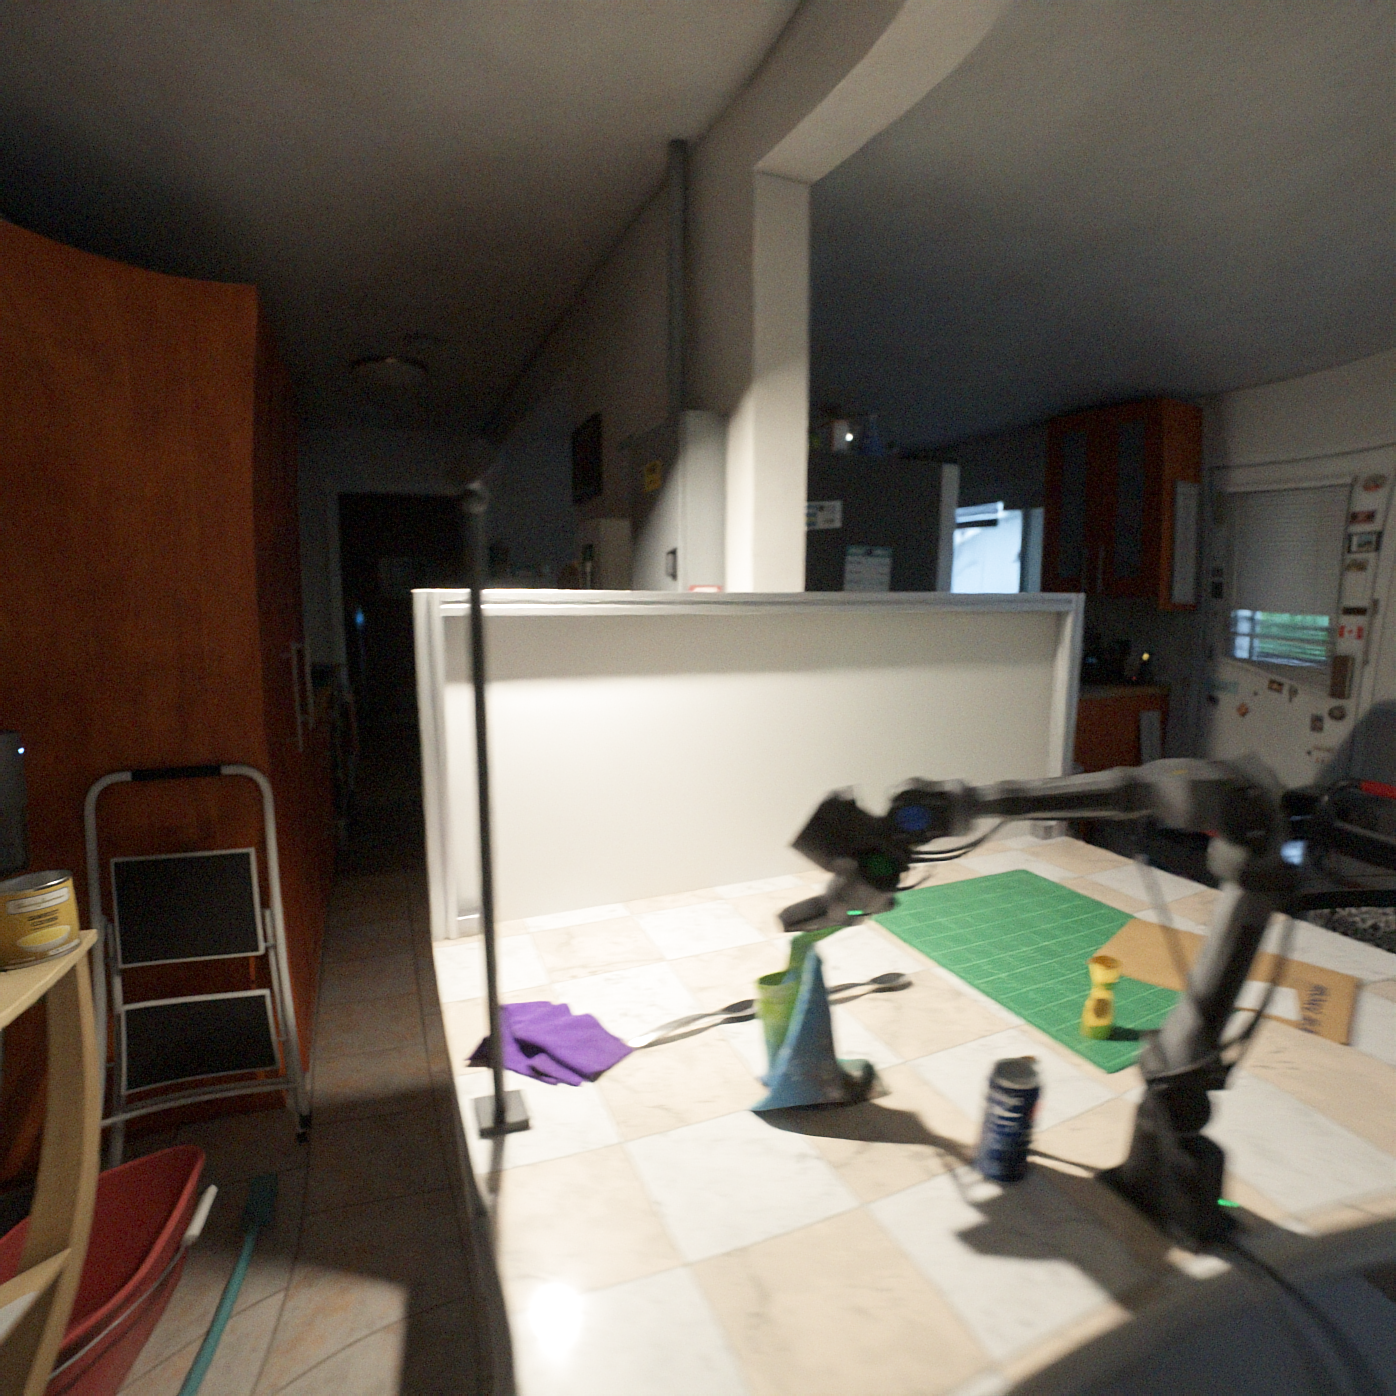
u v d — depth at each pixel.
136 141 1.653
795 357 1.493
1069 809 0.656
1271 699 3.391
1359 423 2.961
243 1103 1.884
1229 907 0.629
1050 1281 0.598
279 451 2.285
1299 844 1.863
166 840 1.741
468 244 2.151
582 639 1.327
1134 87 1.415
